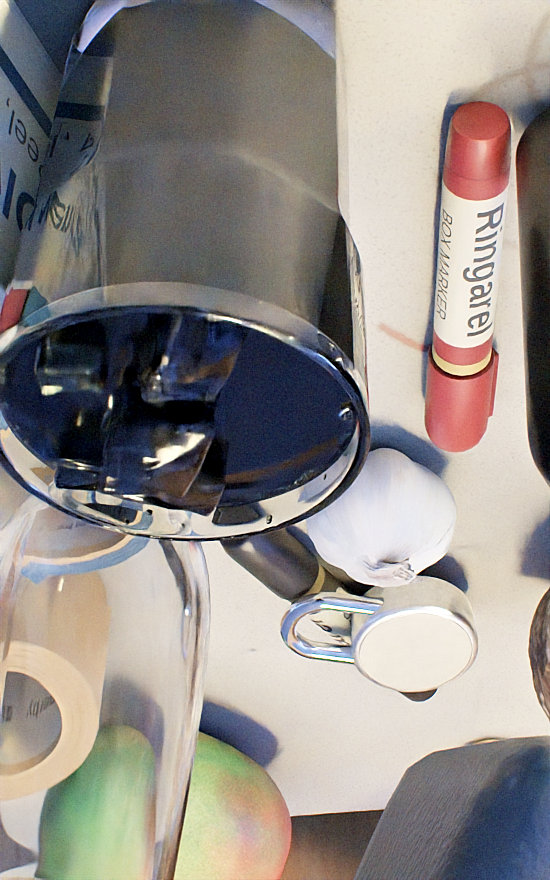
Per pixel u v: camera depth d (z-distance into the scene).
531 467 0.626
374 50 0.478
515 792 0.072
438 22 0.469
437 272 0.531
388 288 0.555
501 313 0.561
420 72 0.483
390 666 0.675
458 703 0.767
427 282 0.551
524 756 0.073
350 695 0.766
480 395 0.565
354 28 0.472
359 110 0.496
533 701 0.762
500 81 0.484
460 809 0.075
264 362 0.394
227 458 0.424
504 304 0.558
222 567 0.689
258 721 0.790
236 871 0.751
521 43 0.473
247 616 0.718
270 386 0.401
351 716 0.782
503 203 0.502
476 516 0.652
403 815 0.086
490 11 0.465
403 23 0.470
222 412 0.410
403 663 0.674
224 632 0.729
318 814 0.941
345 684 0.759
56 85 0.485
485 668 0.742
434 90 0.488
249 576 0.694
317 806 0.857
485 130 0.481
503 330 0.568
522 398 0.595
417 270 0.547
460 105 0.492
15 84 0.460
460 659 0.673
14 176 0.450
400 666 0.675
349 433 0.412
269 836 0.760
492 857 0.071
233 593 0.704
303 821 0.941
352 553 0.602
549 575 0.682
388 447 0.621
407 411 0.604
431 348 0.564
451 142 0.486
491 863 0.071
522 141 0.481
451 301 0.531
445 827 0.076
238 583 0.698
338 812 0.867
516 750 0.073
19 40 0.468
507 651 0.729
